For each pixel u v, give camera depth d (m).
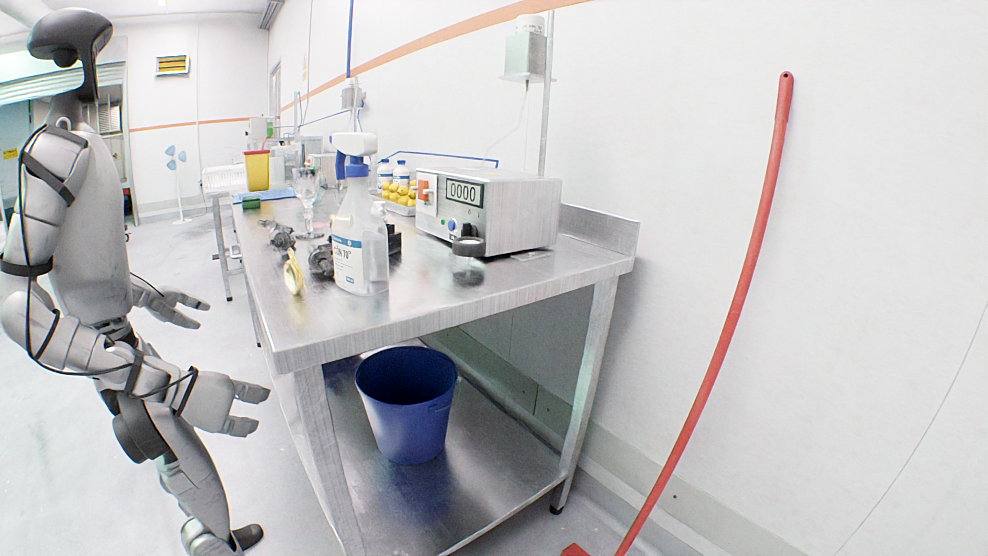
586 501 1.132
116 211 0.397
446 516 0.853
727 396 0.731
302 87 3.207
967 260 0.317
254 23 4.711
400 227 0.929
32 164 0.235
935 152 0.336
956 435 0.330
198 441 0.513
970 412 0.312
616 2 0.749
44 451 0.861
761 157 0.597
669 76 0.705
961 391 0.330
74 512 0.711
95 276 0.375
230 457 1.157
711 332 0.747
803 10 0.448
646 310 0.876
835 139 0.476
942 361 0.362
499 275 0.639
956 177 0.314
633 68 0.768
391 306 0.503
